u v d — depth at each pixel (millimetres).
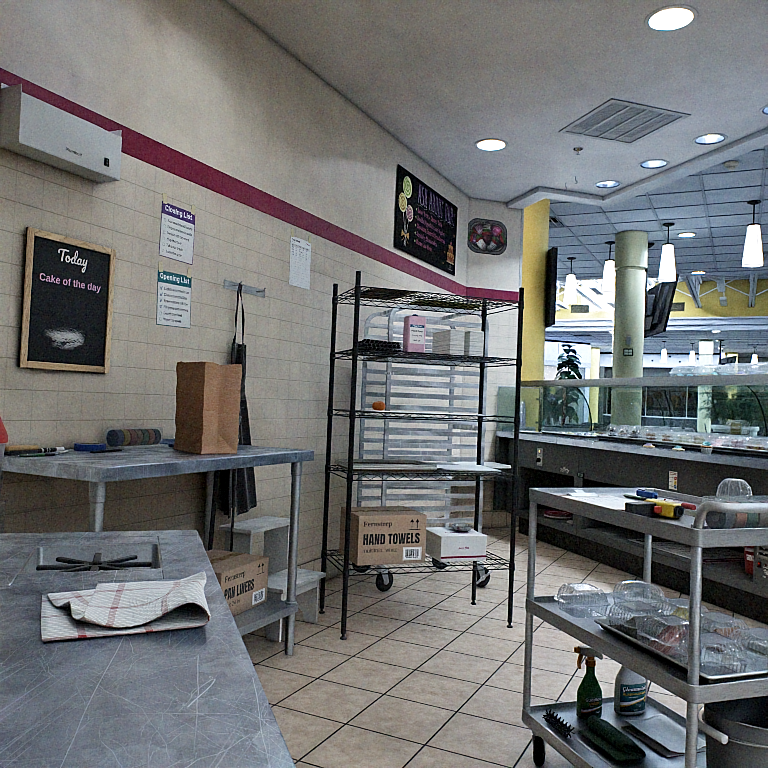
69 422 2774
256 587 3134
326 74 4285
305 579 3524
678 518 1935
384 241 5153
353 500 4833
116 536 1145
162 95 3171
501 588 4498
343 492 4708
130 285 3033
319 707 2656
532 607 2264
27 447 2472
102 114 2880
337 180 4542
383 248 5139
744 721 1943
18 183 2555
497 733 2503
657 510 1929
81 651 637
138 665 609
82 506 2839
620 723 2266
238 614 3011
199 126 3390
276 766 452
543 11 3510
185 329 3338
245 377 3662
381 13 3587
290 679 2909
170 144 3223
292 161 4089
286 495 4116
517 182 6200
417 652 3283
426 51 3956
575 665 3198
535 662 3216
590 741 2134
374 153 4983
